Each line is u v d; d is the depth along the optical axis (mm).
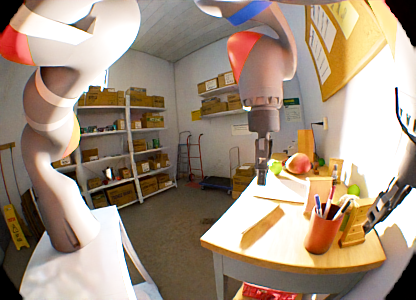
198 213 1806
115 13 69
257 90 230
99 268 174
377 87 108
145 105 2279
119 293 125
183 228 1470
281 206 376
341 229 170
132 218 1661
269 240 245
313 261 140
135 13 93
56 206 201
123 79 2211
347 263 83
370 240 81
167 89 3208
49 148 206
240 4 109
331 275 106
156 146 2601
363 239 95
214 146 2968
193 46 2625
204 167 3229
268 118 245
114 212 468
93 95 1476
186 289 635
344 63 234
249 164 2335
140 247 1092
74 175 1422
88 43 75
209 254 1023
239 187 2077
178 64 3235
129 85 2346
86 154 1448
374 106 144
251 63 216
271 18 126
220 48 2438
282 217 319
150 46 2324
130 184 2038
